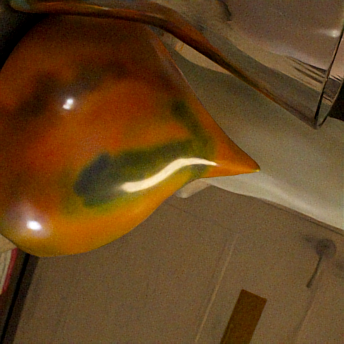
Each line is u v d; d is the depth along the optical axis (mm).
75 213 240
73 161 234
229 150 254
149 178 244
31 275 3024
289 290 2779
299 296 2772
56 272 3000
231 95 364
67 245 252
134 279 2922
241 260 2812
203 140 248
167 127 242
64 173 234
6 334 3081
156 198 252
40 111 230
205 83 366
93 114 232
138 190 244
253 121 355
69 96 231
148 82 241
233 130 357
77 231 246
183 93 247
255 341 2829
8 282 2918
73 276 2984
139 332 2939
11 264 2882
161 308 2907
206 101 362
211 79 369
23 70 233
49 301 3021
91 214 242
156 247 2888
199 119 247
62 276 2995
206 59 475
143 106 239
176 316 2895
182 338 2898
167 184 250
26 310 3050
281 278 2782
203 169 252
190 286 2870
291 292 2778
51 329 3031
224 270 2831
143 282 2914
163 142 242
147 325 2928
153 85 242
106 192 240
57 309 3015
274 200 367
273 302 2798
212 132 250
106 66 236
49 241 249
